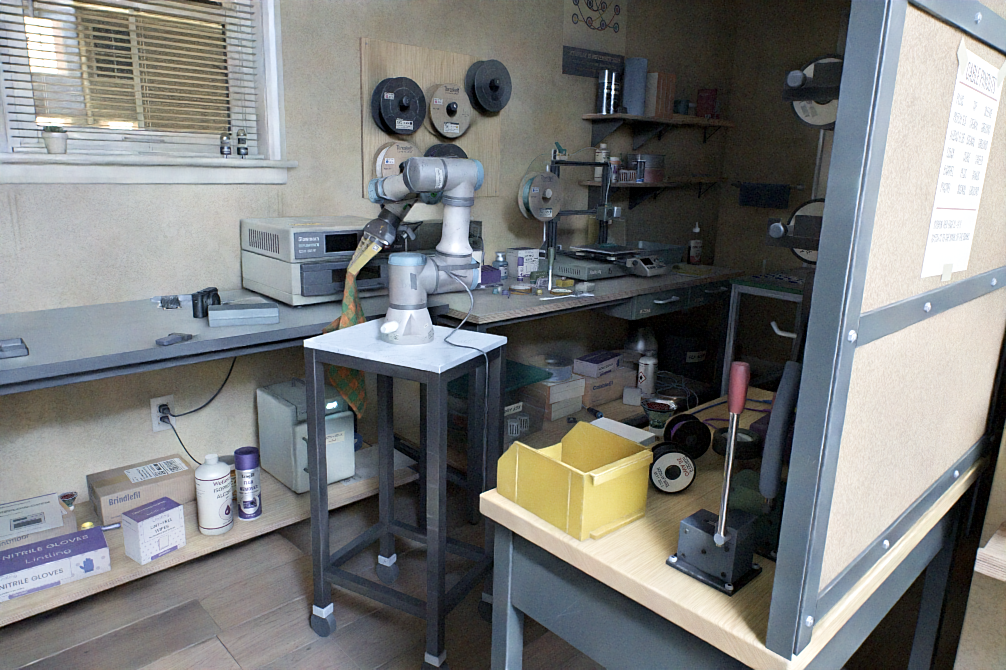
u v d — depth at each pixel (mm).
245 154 2193
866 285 509
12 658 1703
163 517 1755
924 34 495
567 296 2516
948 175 596
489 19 2808
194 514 1979
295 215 2387
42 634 1791
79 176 1911
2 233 1826
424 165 1536
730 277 3250
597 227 3379
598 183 3276
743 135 4148
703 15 3828
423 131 2669
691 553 653
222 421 2344
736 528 618
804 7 3793
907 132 509
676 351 3803
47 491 2015
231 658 1727
